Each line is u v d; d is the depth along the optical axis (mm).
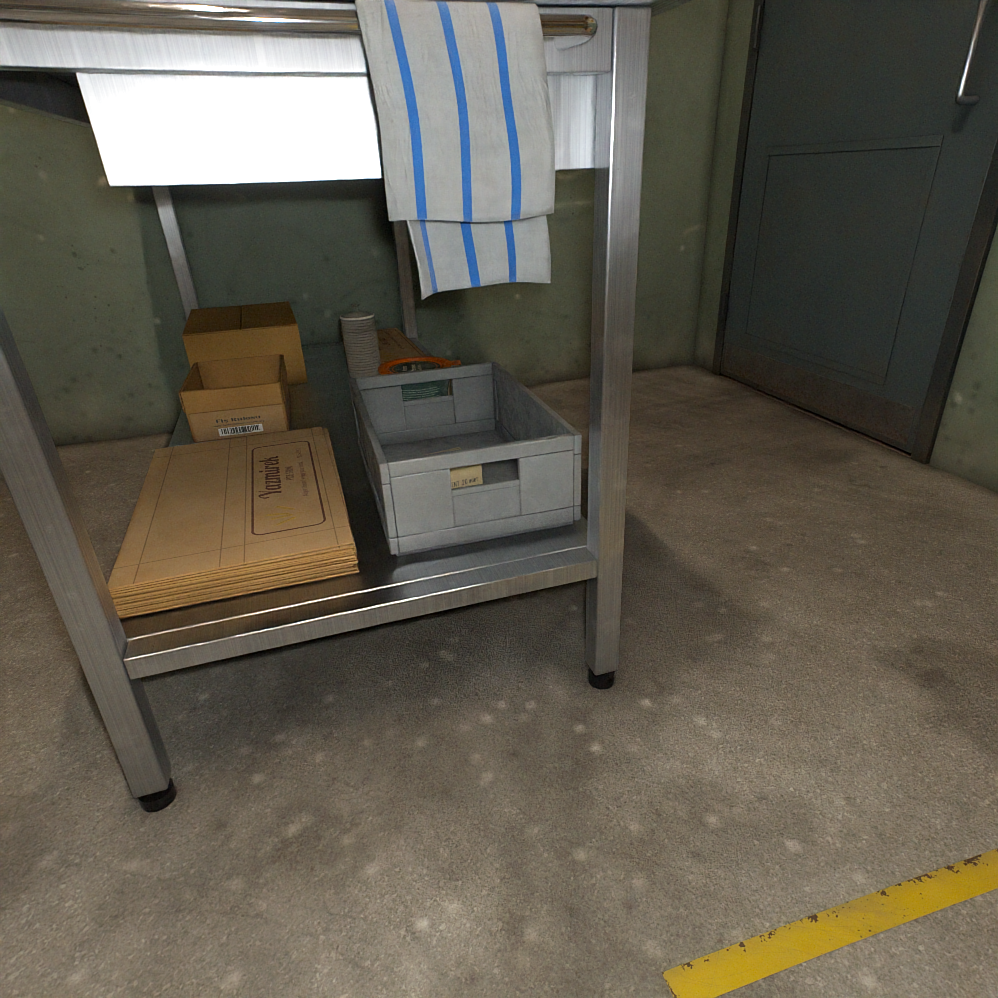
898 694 1020
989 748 927
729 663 1092
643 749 940
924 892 754
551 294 2390
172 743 988
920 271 1669
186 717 1033
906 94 1636
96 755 975
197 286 2044
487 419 1370
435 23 542
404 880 784
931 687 1031
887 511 1529
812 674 1063
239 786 913
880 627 1162
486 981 687
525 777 905
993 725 963
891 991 670
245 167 656
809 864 785
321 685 1083
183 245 1941
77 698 1083
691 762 918
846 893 755
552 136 598
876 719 977
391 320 2257
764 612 1210
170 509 1030
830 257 1925
